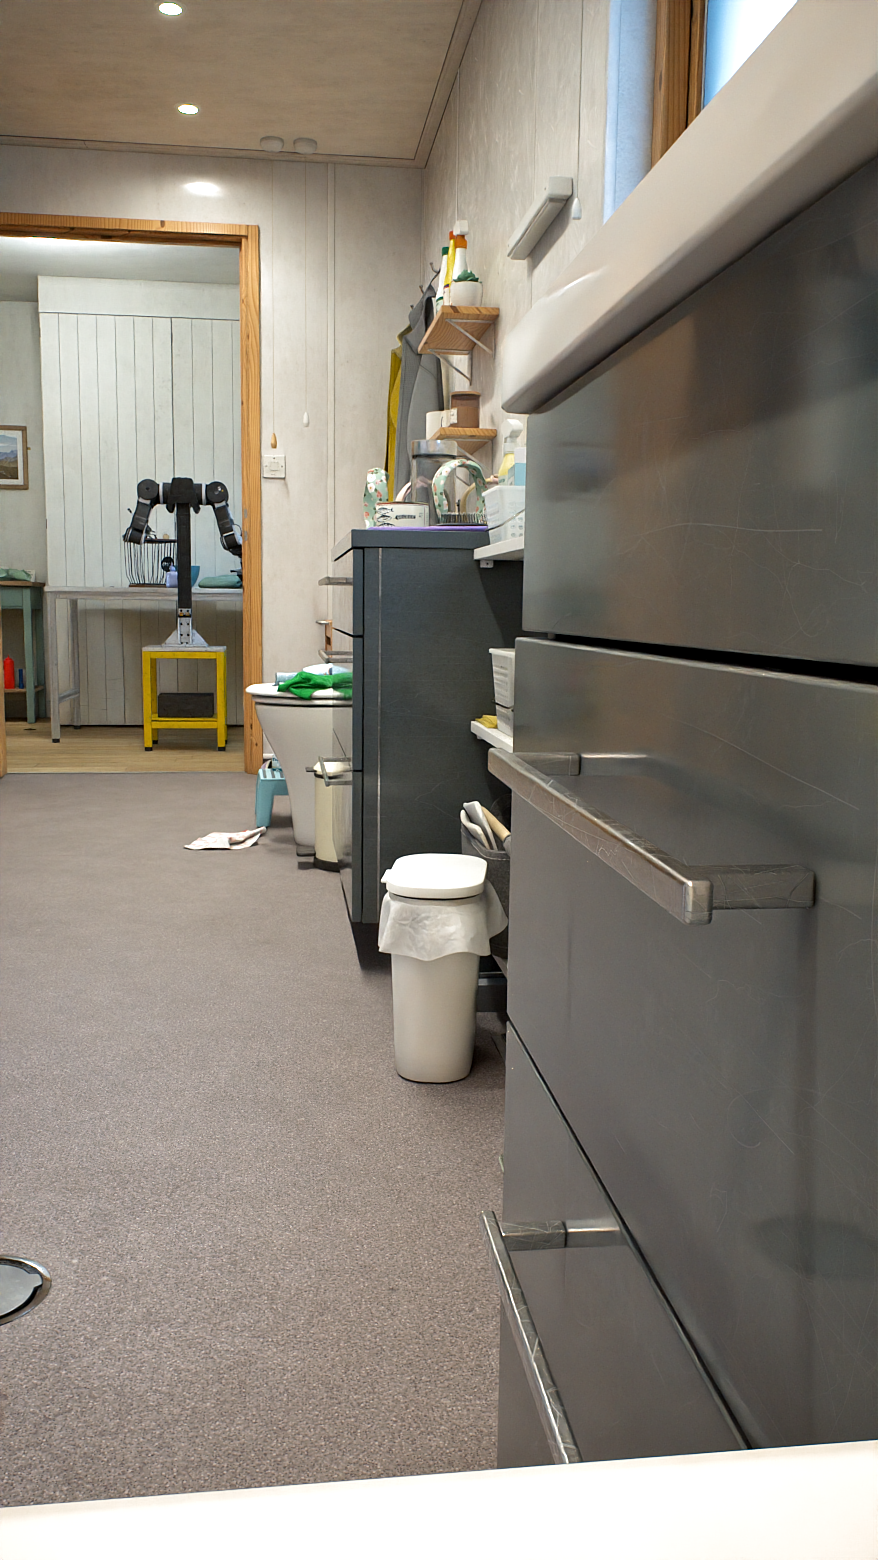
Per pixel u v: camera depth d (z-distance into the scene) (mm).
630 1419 495
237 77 3888
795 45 302
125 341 6374
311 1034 1941
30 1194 1415
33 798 4220
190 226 4546
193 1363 1104
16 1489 944
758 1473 147
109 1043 1890
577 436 588
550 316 572
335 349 4690
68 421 6396
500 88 3087
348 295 4667
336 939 2490
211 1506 141
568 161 2380
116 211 4521
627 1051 496
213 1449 991
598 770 538
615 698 510
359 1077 1770
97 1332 1150
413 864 1832
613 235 465
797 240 340
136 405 6427
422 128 4284
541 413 667
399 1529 137
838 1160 309
